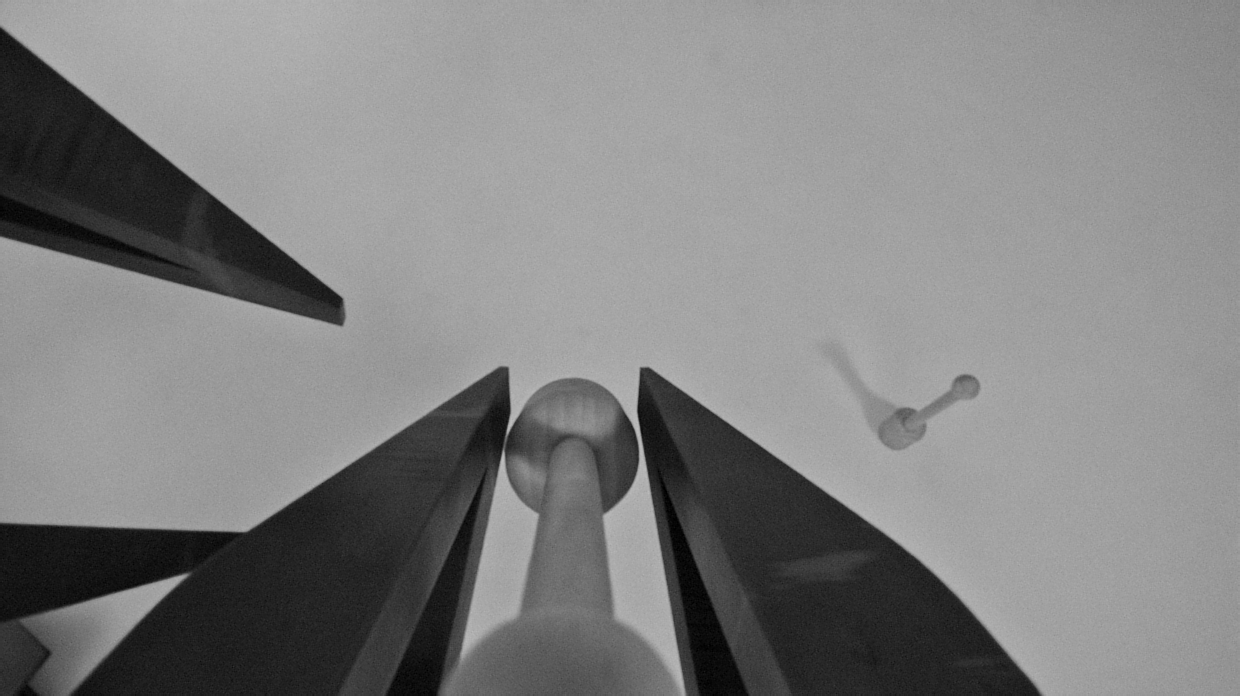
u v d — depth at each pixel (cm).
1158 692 39.8
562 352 47.1
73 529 7.8
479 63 54.2
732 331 47.1
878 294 47.5
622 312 47.8
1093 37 53.1
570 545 5.7
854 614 6.7
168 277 10.4
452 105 53.2
